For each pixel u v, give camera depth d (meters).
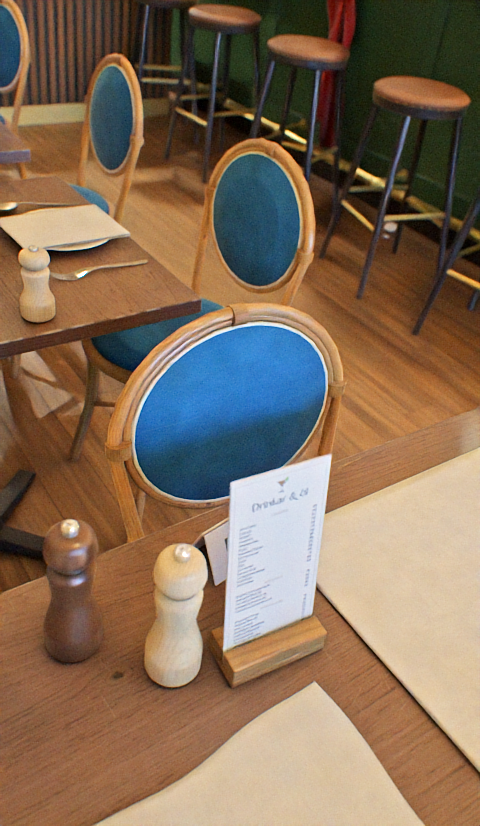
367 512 0.892
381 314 2.884
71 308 1.217
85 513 1.861
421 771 0.649
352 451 2.177
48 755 0.625
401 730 0.678
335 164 3.503
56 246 1.345
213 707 0.676
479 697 0.708
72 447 1.988
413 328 2.774
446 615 0.782
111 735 0.645
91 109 2.259
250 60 4.326
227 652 0.693
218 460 1.082
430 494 0.931
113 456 0.986
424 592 0.804
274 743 0.654
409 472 0.973
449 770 0.652
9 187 1.592
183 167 3.967
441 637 0.759
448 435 1.048
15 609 0.738
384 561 0.832
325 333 1.106
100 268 1.342
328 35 3.750
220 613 0.759
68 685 0.678
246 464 1.118
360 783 0.634
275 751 0.648
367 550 0.841
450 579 0.824
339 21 3.515
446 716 0.689
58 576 0.638
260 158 1.625
